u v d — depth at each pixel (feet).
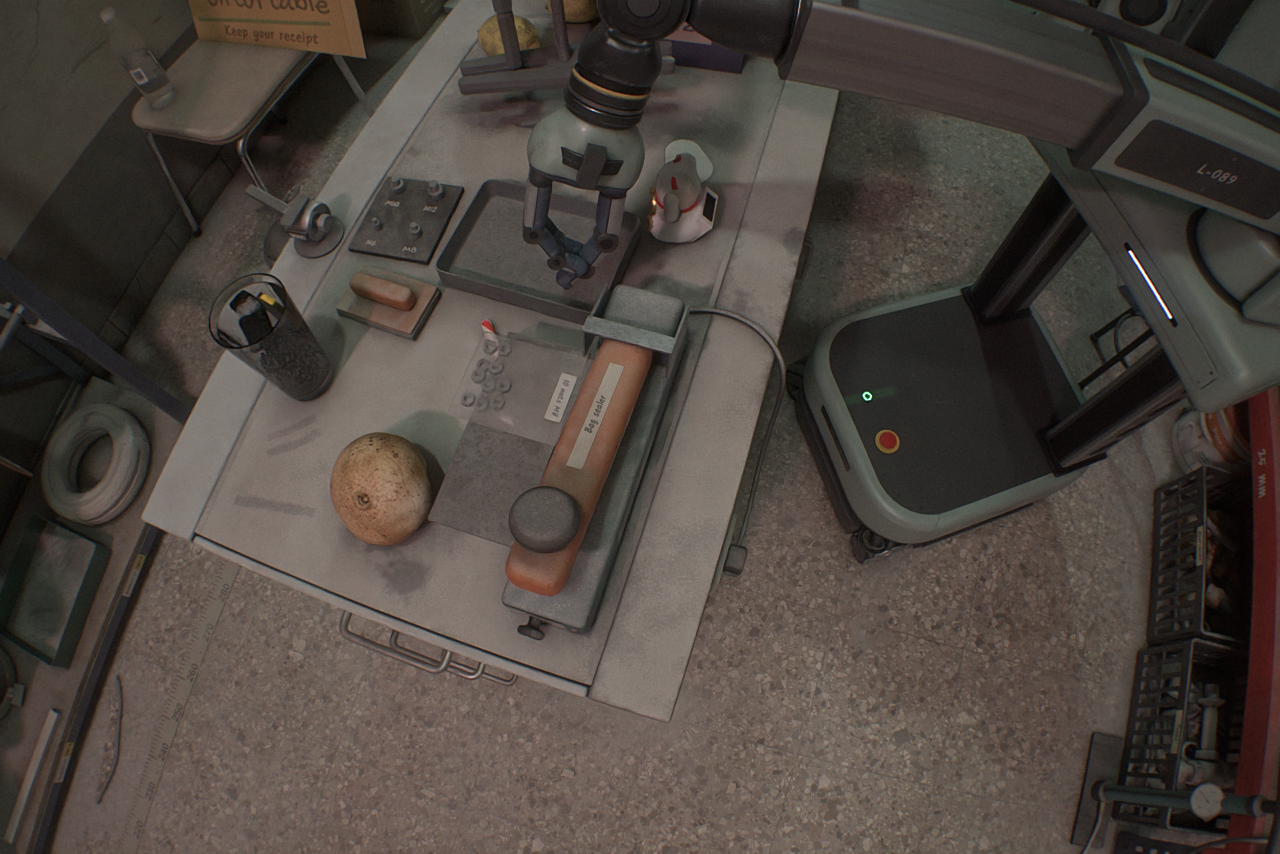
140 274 5.505
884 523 4.188
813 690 4.496
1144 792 3.565
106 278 5.152
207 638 4.608
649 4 1.333
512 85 2.542
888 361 4.445
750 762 4.327
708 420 2.363
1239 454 4.394
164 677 4.494
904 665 4.541
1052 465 4.140
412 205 2.722
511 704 4.482
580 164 1.627
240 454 2.351
